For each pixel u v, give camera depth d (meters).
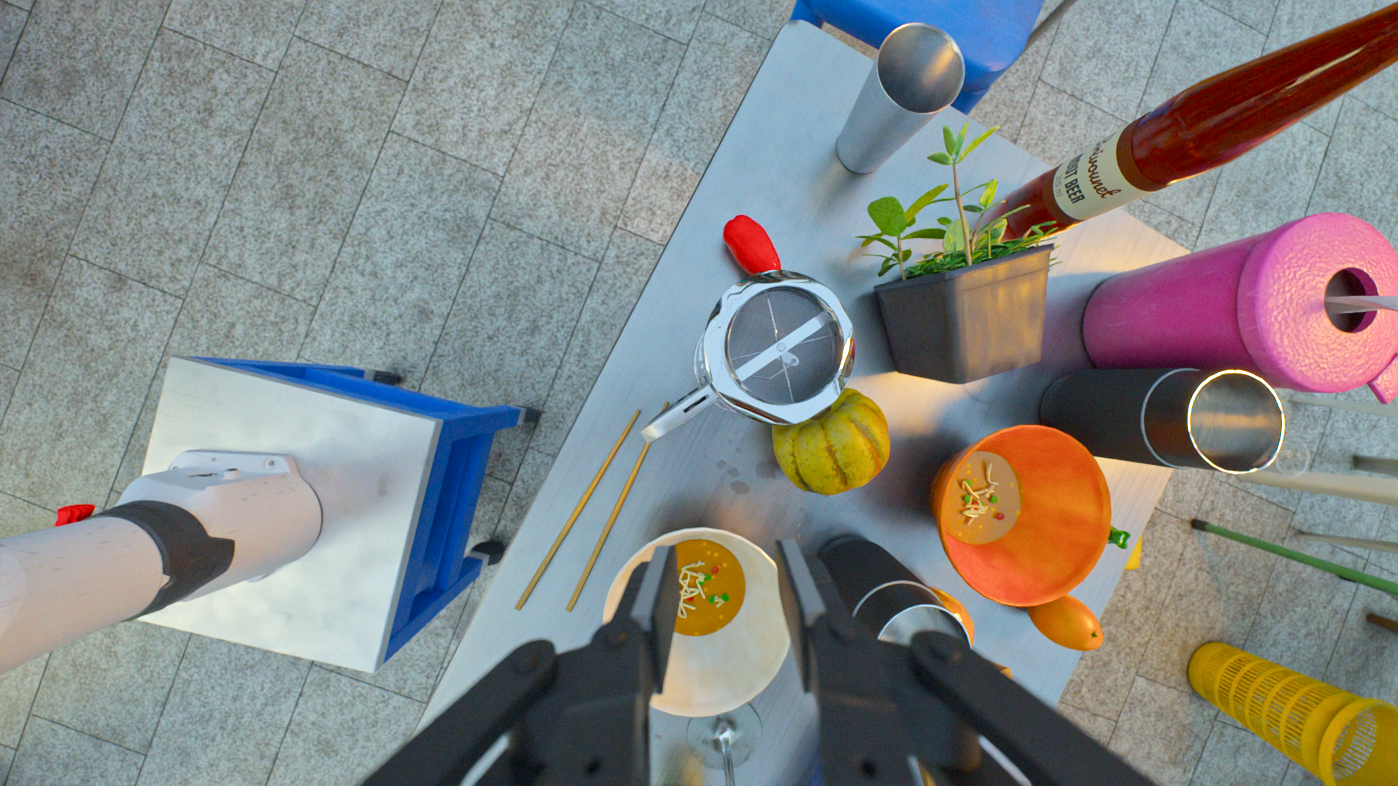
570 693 0.069
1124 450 0.282
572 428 0.325
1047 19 0.687
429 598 0.598
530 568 0.324
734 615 0.314
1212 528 0.877
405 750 0.055
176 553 0.347
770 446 0.333
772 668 0.271
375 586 0.484
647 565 0.113
